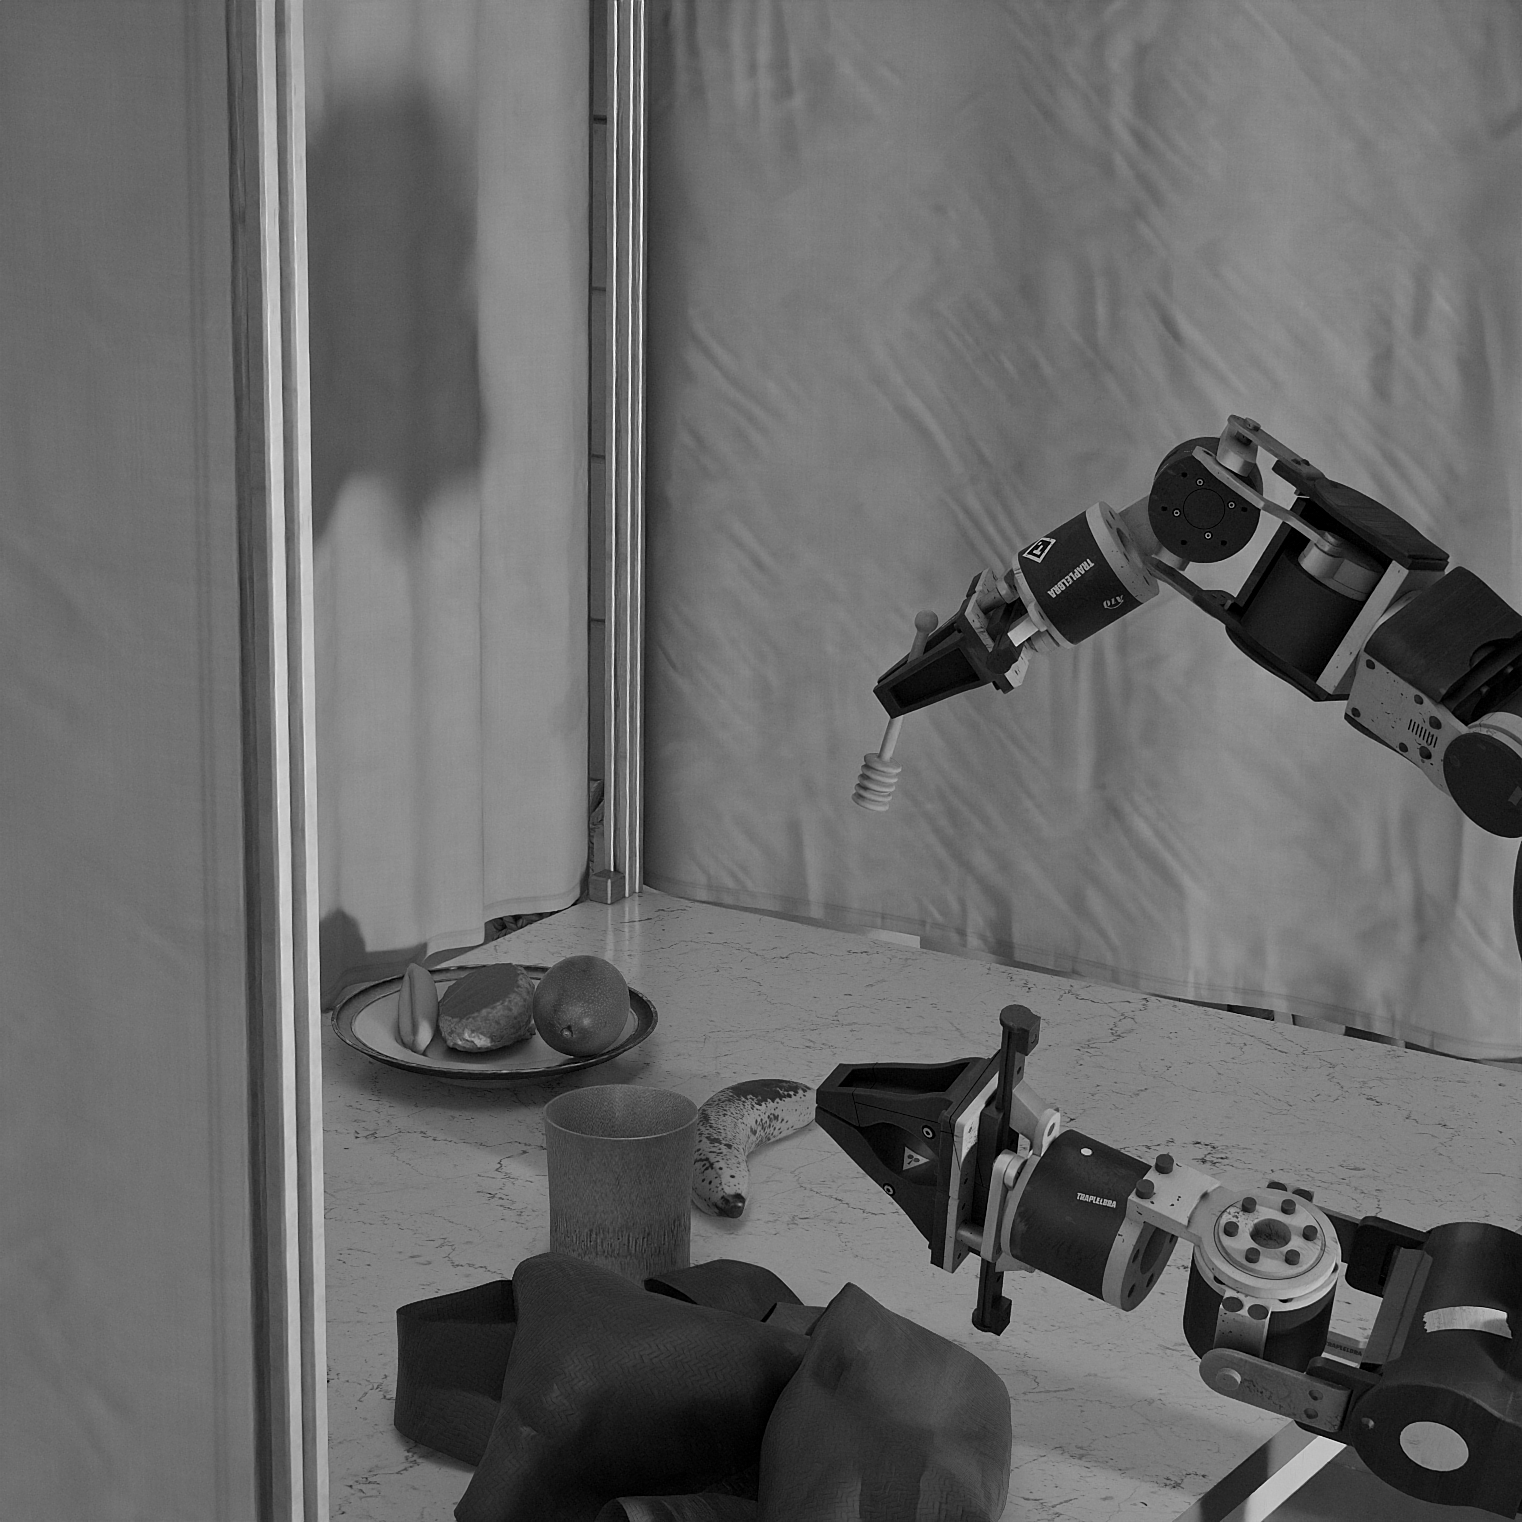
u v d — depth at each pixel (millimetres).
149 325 1083
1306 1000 2429
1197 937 2447
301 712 1126
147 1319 1166
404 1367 1831
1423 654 1870
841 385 2508
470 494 2467
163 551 1099
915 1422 1707
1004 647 1922
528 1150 2193
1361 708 1905
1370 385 2317
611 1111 2044
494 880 2592
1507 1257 1489
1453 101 2251
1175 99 2325
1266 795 2409
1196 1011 2438
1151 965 2467
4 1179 1208
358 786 2433
